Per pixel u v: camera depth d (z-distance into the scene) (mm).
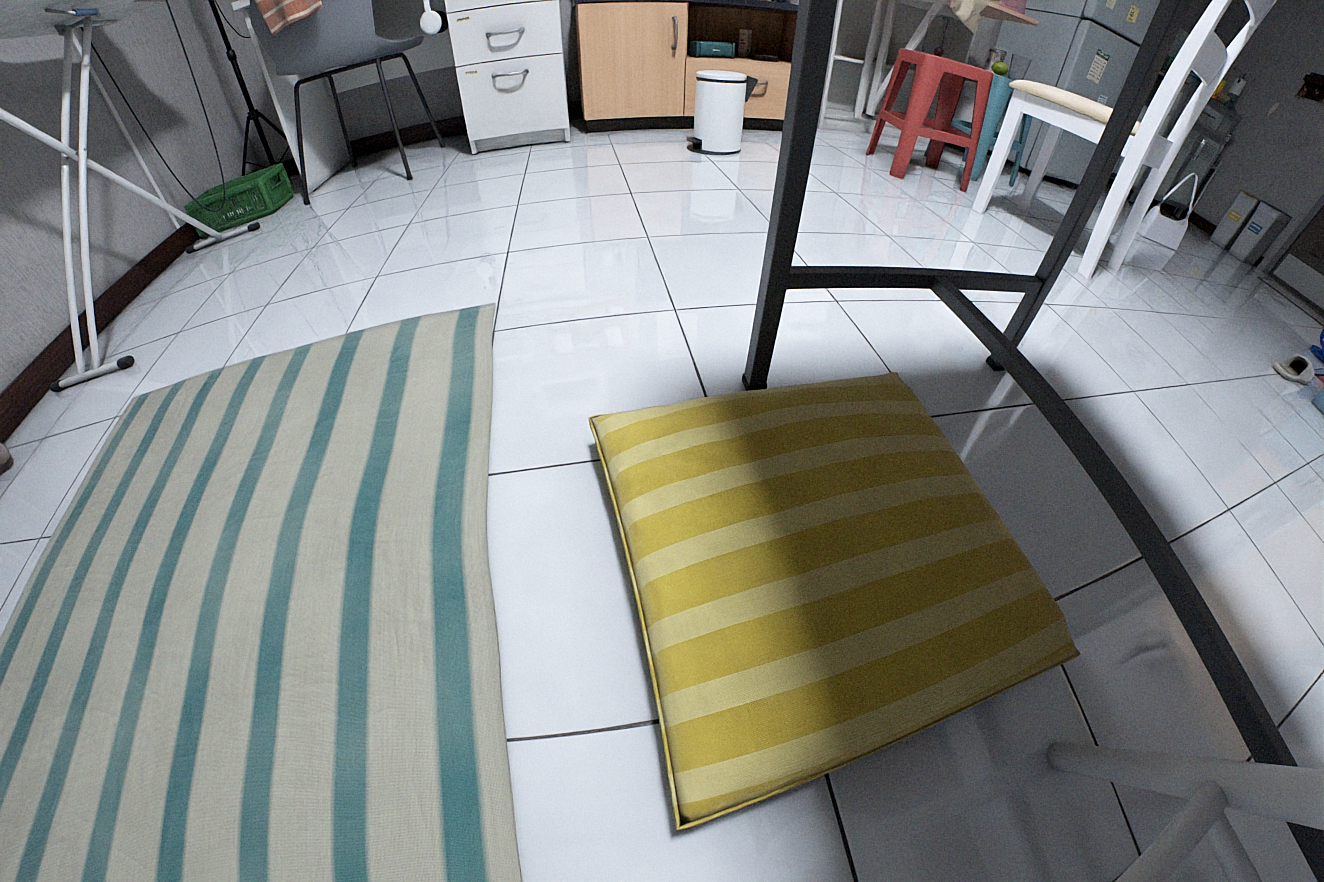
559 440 563
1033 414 618
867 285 512
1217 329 942
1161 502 508
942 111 1372
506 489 516
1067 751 297
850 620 333
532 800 317
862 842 294
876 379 554
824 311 760
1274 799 112
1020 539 477
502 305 758
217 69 1134
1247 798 127
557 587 443
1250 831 223
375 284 831
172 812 247
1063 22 1218
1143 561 447
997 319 790
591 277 815
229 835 249
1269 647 344
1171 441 594
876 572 354
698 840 301
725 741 295
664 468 437
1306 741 260
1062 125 857
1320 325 1259
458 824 293
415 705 354
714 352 676
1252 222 1582
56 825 203
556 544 474
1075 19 1161
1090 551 462
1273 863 197
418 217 1061
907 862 278
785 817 312
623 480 447
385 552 452
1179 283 1147
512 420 584
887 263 902
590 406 601
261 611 395
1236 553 442
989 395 640
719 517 396
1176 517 490
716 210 1039
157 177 975
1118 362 738
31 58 471
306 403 601
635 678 389
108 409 610
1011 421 605
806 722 296
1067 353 737
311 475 515
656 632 358
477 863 274
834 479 408
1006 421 605
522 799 317
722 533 385
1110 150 371
